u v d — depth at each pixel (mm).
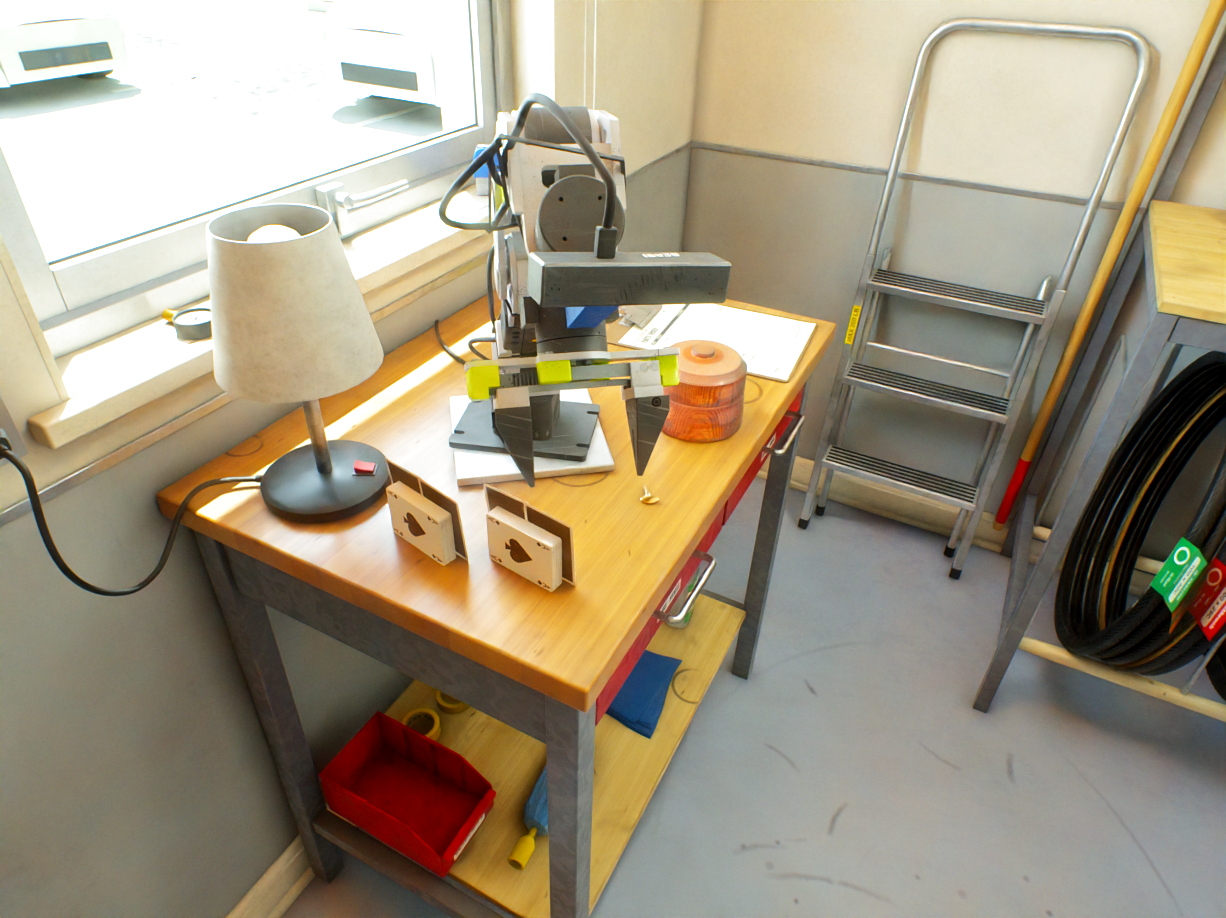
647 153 1888
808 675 1878
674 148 2020
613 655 767
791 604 2067
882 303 2079
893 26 1764
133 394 860
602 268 464
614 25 1583
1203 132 1606
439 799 1365
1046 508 1974
